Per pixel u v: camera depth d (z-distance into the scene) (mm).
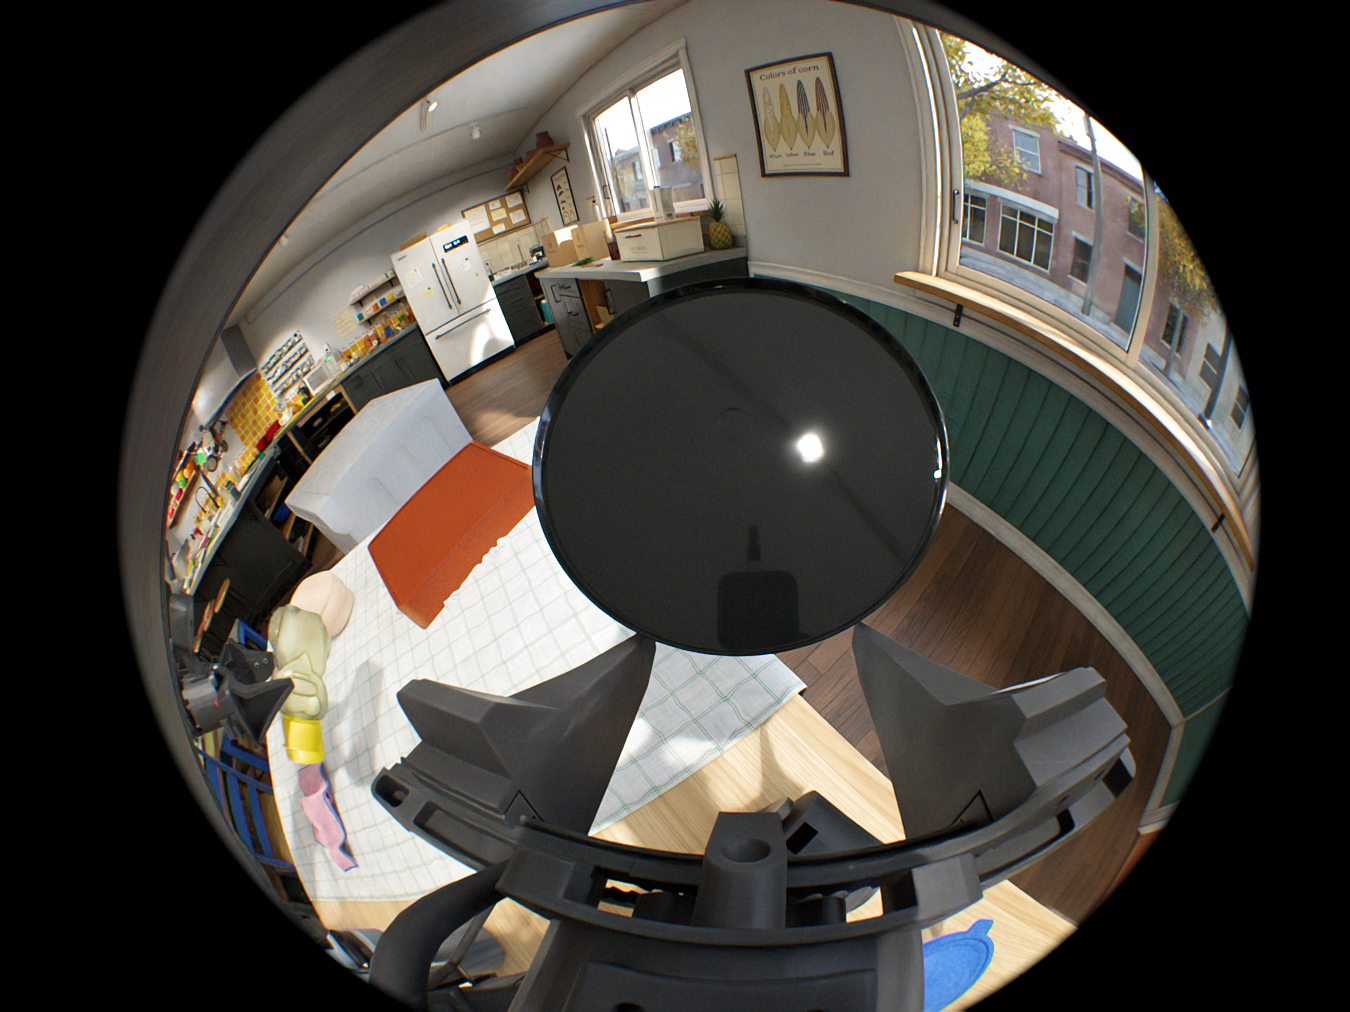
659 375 125
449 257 2439
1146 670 438
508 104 1101
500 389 2917
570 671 87
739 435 113
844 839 106
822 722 250
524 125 1654
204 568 704
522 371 3102
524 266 3235
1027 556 1069
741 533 104
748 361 120
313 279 1742
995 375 884
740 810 212
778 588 97
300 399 2393
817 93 569
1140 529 496
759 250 1426
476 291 2873
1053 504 873
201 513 1386
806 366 115
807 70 485
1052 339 527
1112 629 669
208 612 727
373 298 2509
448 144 1334
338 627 356
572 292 2017
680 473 113
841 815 122
